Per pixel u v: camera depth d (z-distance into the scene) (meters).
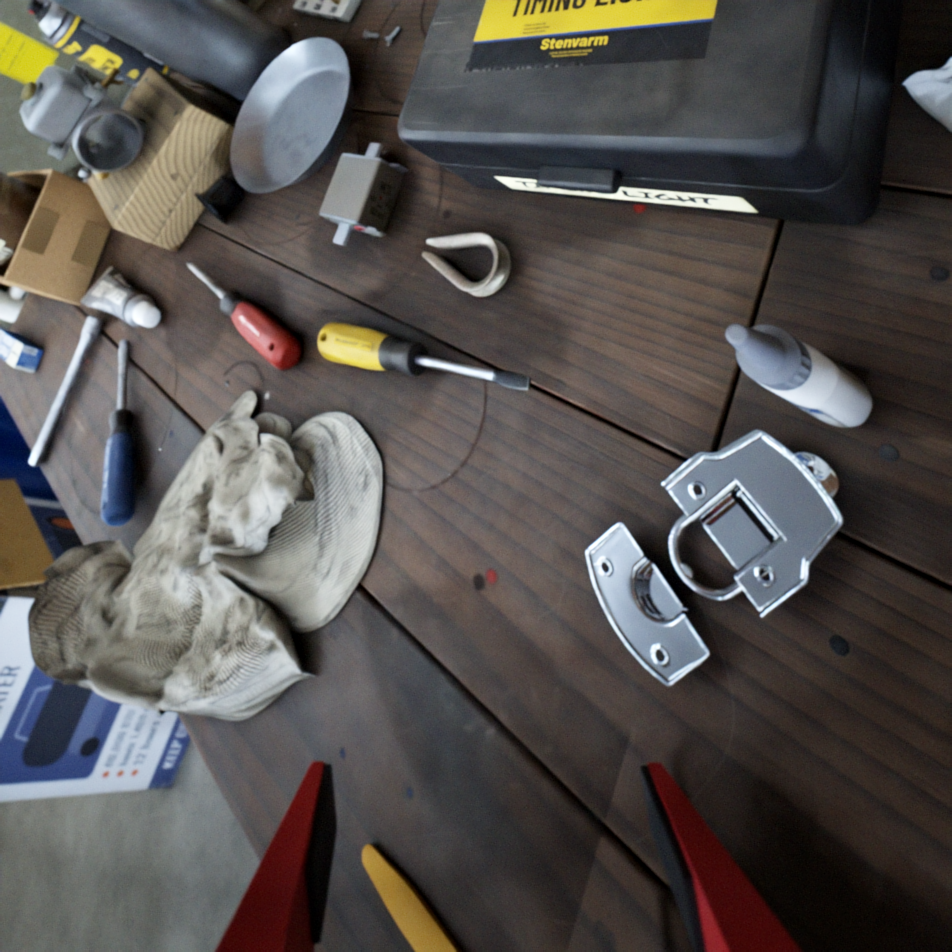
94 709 1.468
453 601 0.372
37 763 1.409
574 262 0.409
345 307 0.523
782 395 0.268
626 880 0.277
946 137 0.310
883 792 0.241
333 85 0.641
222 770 0.425
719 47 0.311
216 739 0.438
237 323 0.570
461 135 0.399
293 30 0.759
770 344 0.252
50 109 0.664
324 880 0.170
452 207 0.492
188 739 1.599
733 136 0.290
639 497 0.332
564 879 0.291
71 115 0.673
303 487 0.429
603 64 0.351
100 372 0.730
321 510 0.455
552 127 0.356
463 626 0.363
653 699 0.296
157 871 1.515
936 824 0.231
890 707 0.249
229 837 1.432
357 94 0.628
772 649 0.277
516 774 0.318
